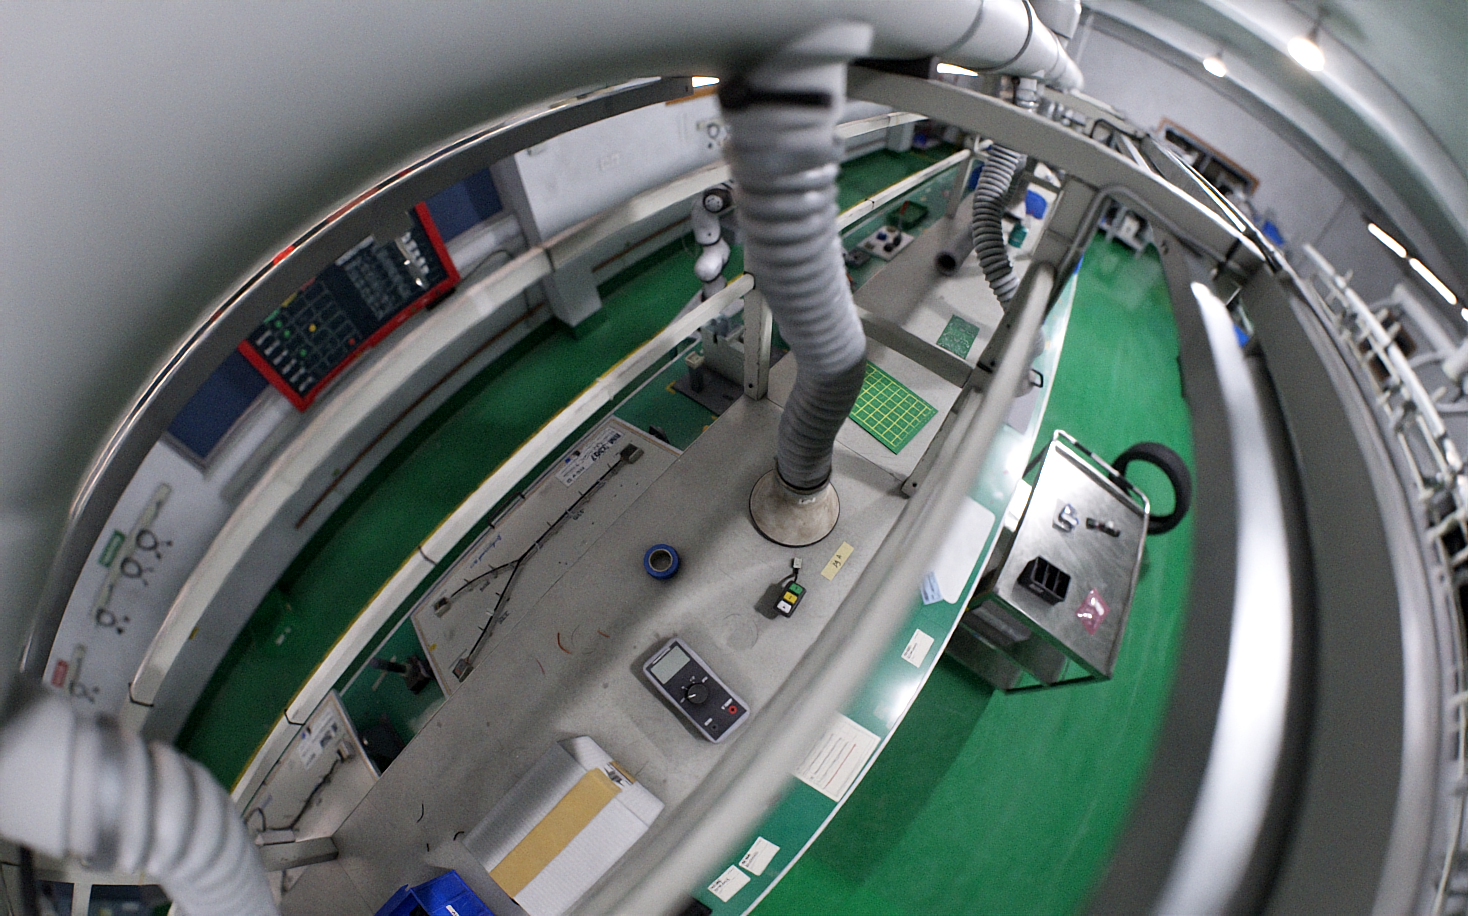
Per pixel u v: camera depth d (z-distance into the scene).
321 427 0.235
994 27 0.240
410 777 0.504
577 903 0.428
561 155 2.097
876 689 1.065
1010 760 1.528
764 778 0.140
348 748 0.743
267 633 1.669
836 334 0.393
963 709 1.683
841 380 0.460
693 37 0.113
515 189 1.923
